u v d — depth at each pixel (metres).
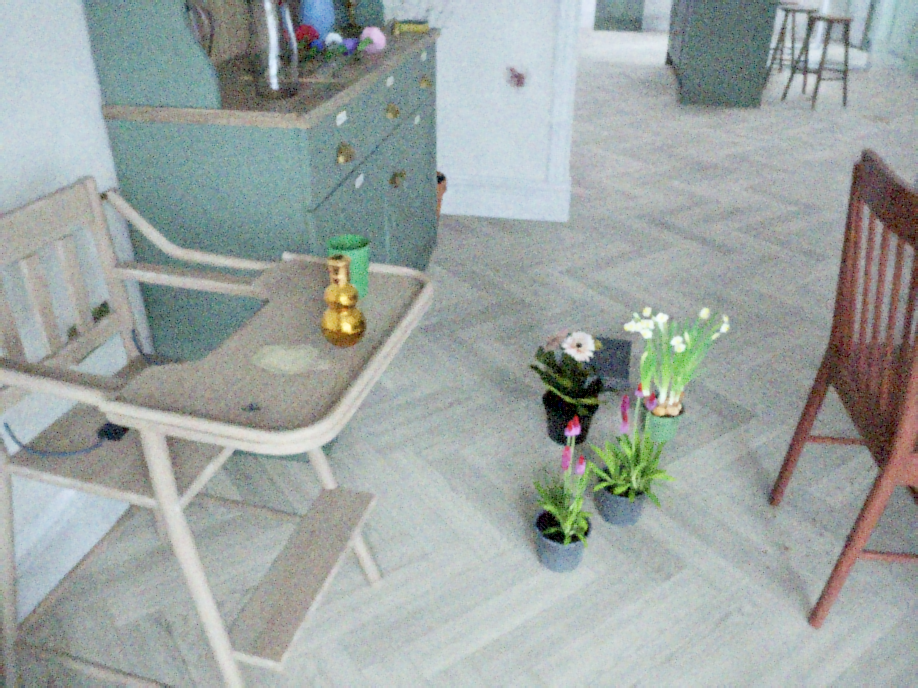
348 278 0.985
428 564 1.668
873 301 2.836
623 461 1.748
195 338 1.832
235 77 1.829
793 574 1.648
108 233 1.276
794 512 1.822
